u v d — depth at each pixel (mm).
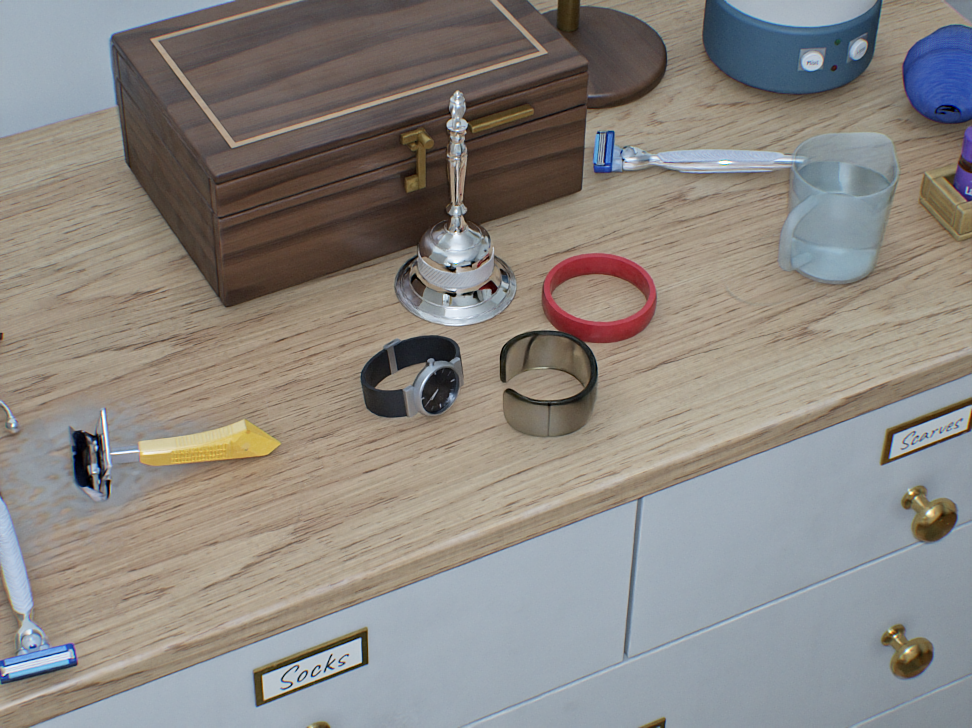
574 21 1587
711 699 1505
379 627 1279
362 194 1375
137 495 1263
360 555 1231
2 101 1523
